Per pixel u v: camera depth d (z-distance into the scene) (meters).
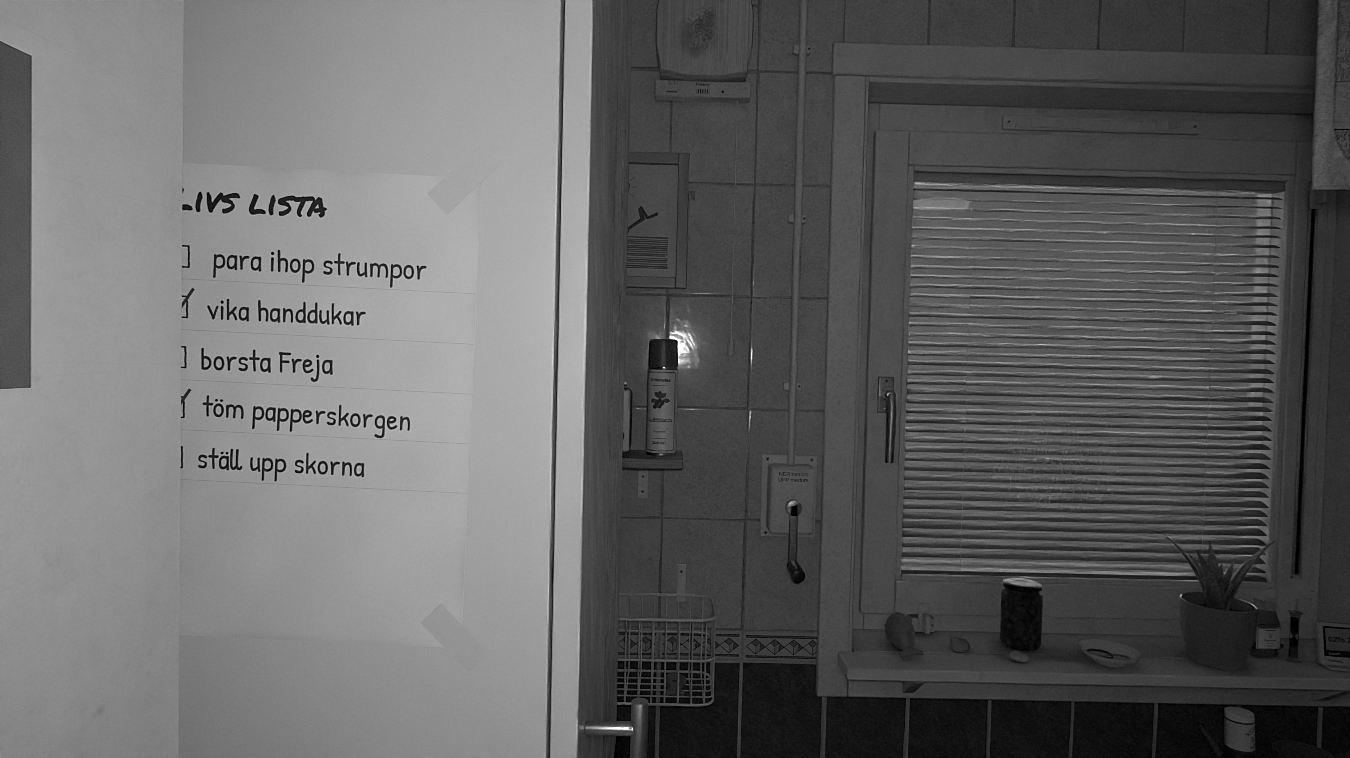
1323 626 1.365
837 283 1.368
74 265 0.310
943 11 1.368
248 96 0.475
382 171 0.477
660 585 1.393
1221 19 1.372
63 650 0.309
